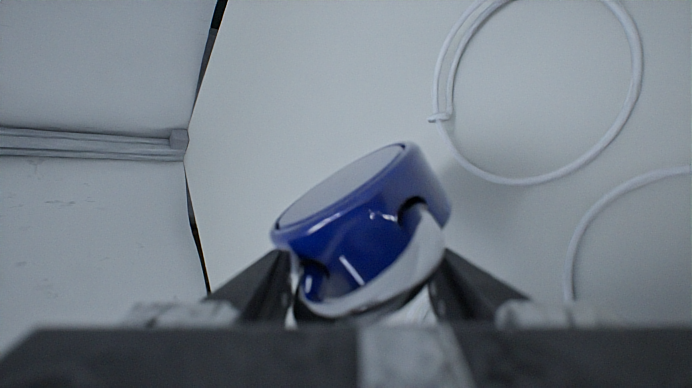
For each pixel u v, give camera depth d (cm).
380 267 9.0
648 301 11.3
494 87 15.2
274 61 30.1
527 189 14.1
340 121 23.2
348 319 6.4
